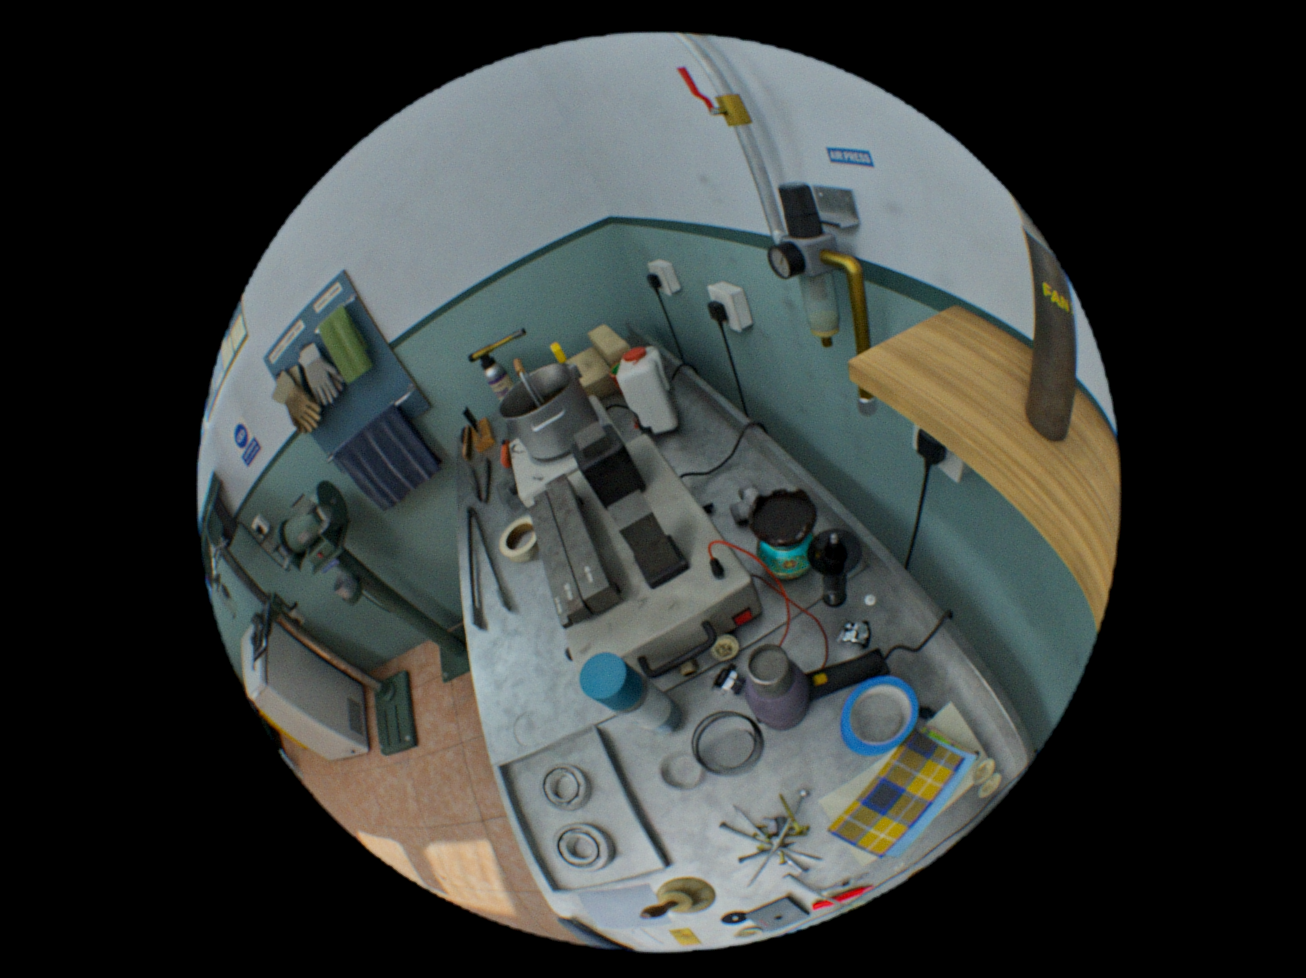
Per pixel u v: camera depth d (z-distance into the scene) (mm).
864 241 392
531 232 1136
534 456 965
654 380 905
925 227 291
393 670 1904
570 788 523
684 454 934
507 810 514
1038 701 352
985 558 462
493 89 700
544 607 781
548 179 1040
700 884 361
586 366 1243
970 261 265
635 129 647
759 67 260
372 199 809
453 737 1538
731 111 333
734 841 408
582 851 441
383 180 781
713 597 557
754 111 361
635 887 381
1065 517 156
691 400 1059
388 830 1154
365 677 1608
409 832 1163
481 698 681
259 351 859
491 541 960
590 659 444
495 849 1108
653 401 937
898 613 549
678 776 502
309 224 698
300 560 1161
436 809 1273
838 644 528
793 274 411
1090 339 135
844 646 531
